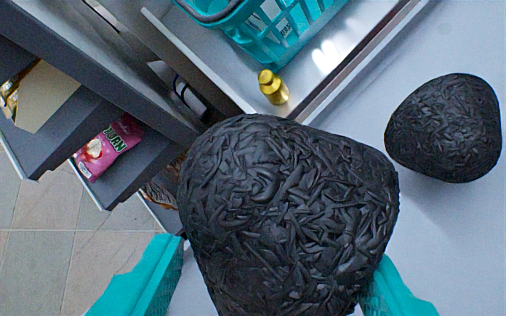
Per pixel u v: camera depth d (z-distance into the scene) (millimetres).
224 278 143
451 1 410
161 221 1302
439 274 341
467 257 338
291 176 136
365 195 144
